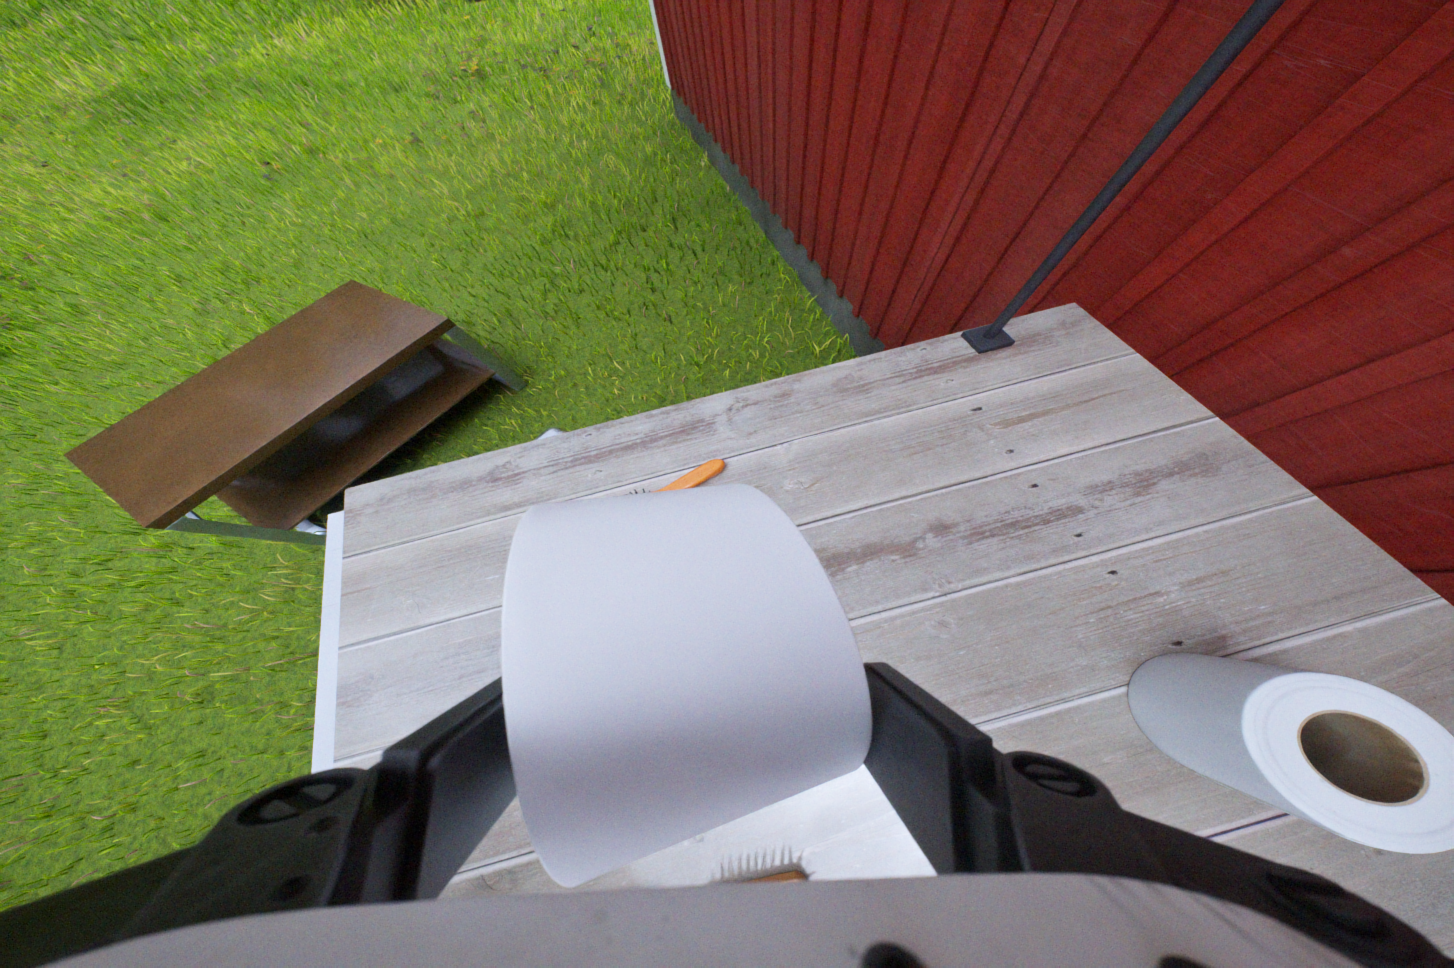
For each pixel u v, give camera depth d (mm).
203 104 3521
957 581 459
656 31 2205
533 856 385
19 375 1949
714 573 83
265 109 3252
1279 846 341
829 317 1675
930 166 855
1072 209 643
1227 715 311
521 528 91
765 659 76
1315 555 437
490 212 2318
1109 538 464
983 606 445
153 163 3034
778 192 1647
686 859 373
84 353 2028
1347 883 328
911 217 973
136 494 1081
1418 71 338
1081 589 443
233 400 1208
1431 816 268
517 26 3533
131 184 2835
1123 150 552
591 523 94
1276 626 411
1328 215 418
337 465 1408
